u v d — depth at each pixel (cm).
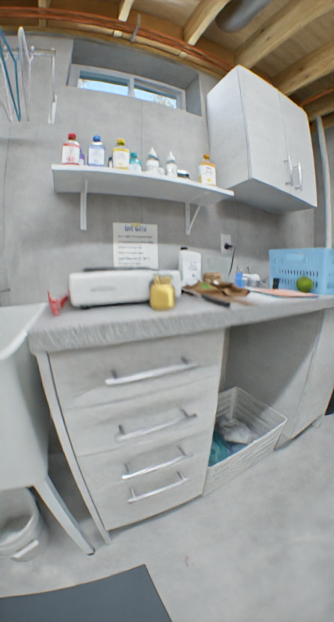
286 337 89.6
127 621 25.5
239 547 49.4
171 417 47.6
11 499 54.7
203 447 56.0
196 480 59.8
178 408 47.8
